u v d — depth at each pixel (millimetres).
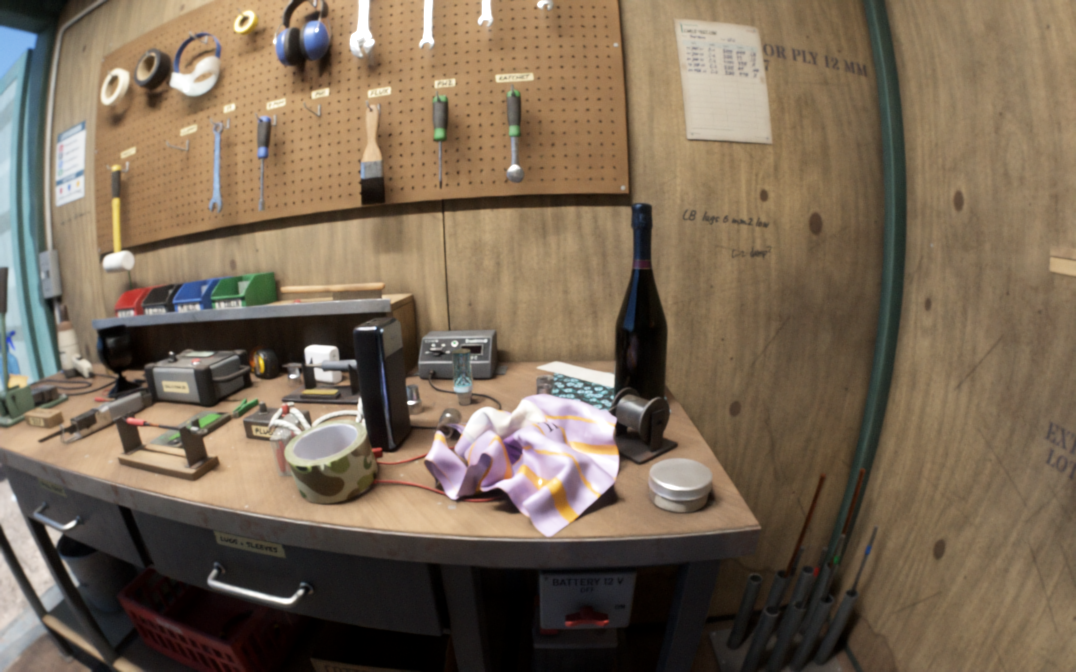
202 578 517
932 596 679
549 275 995
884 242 904
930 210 757
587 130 892
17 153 967
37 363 1190
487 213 970
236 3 836
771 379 1016
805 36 799
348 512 464
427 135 915
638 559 424
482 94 886
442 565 479
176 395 780
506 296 1012
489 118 899
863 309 954
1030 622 378
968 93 548
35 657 723
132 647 797
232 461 565
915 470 829
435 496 502
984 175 565
